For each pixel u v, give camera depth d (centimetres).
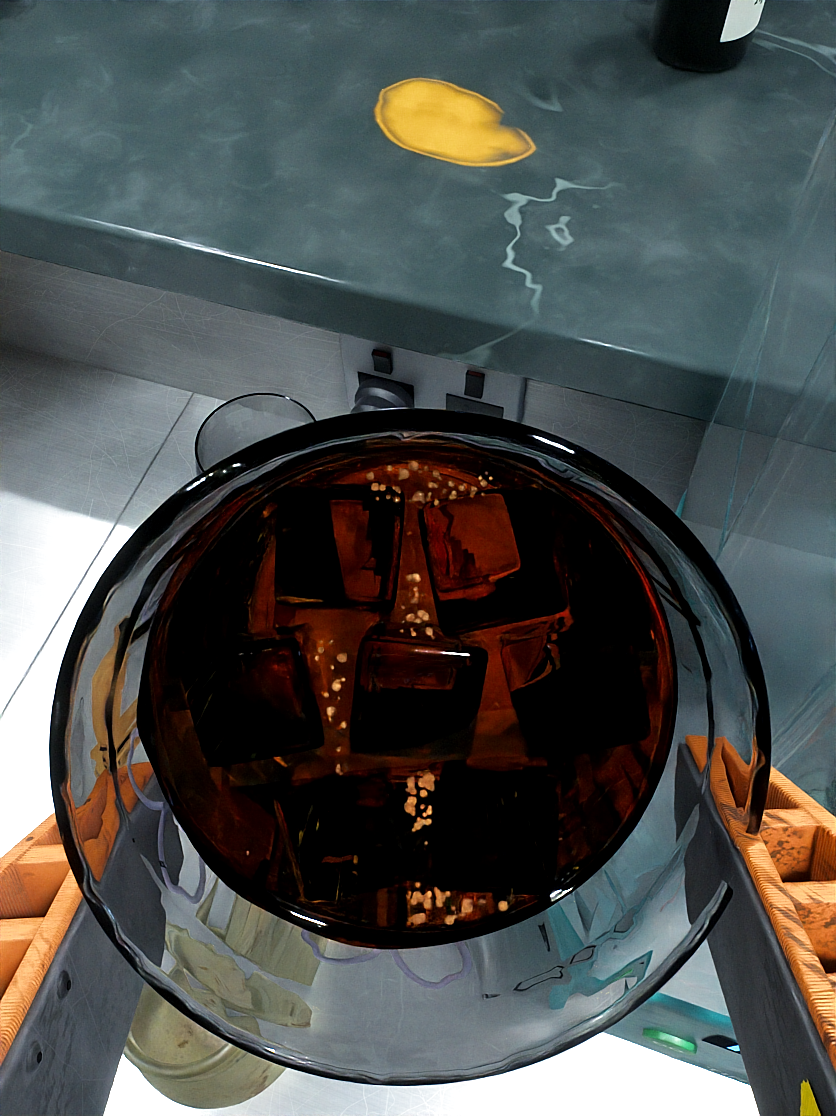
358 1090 44.6
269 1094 44.5
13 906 11.1
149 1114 44.2
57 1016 9.6
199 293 51.3
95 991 10.6
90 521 61.3
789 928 9.3
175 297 58.3
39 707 54.6
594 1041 45.5
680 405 46.6
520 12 59.3
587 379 47.1
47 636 57.1
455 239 48.6
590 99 54.6
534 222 49.3
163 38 58.1
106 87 55.6
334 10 59.6
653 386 46.1
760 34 57.7
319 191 50.7
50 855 11.2
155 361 65.0
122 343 64.4
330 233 49.0
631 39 57.6
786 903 9.6
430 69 56.3
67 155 52.4
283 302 49.6
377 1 60.0
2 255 60.4
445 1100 44.3
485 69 56.2
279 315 50.6
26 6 60.0
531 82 55.5
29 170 51.7
